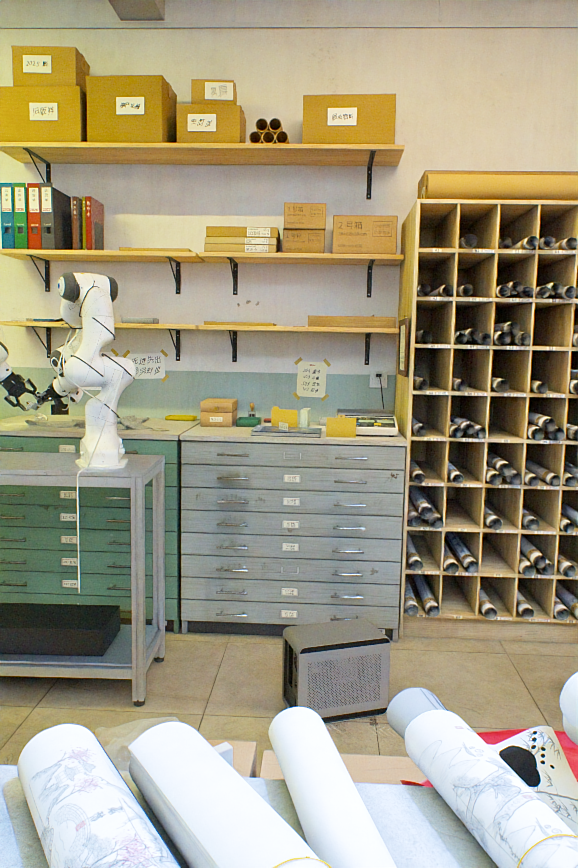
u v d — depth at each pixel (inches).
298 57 133.11
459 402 139.14
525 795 27.86
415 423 119.74
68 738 30.76
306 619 119.41
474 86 132.14
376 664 94.63
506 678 107.63
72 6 134.07
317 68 133.18
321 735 32.89
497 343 113.64
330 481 116.28
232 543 118.44
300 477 116.34
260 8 132.39
